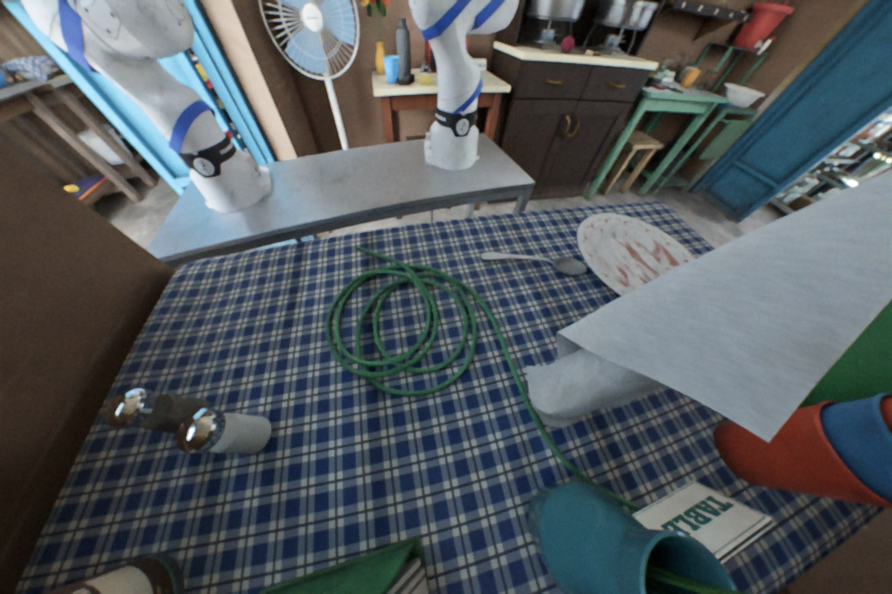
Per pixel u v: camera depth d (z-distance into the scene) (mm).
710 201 1927
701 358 113
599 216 414
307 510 193
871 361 183
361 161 668
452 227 406
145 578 141
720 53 1417
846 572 385
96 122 1473
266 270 348
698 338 113
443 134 584
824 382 213
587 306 326
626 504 194
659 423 238
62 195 247
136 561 151
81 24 257
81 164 1702
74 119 1664
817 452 149
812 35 1139
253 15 776
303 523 188
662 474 211
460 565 176
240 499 194
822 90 1235
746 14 1072
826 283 71
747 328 94
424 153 702
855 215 65
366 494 202
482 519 194
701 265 111
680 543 99
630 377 154
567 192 1738
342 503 198
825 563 418
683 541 97
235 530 181
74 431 231
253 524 185
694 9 1031
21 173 212
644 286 143
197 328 291
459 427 237
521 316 314
